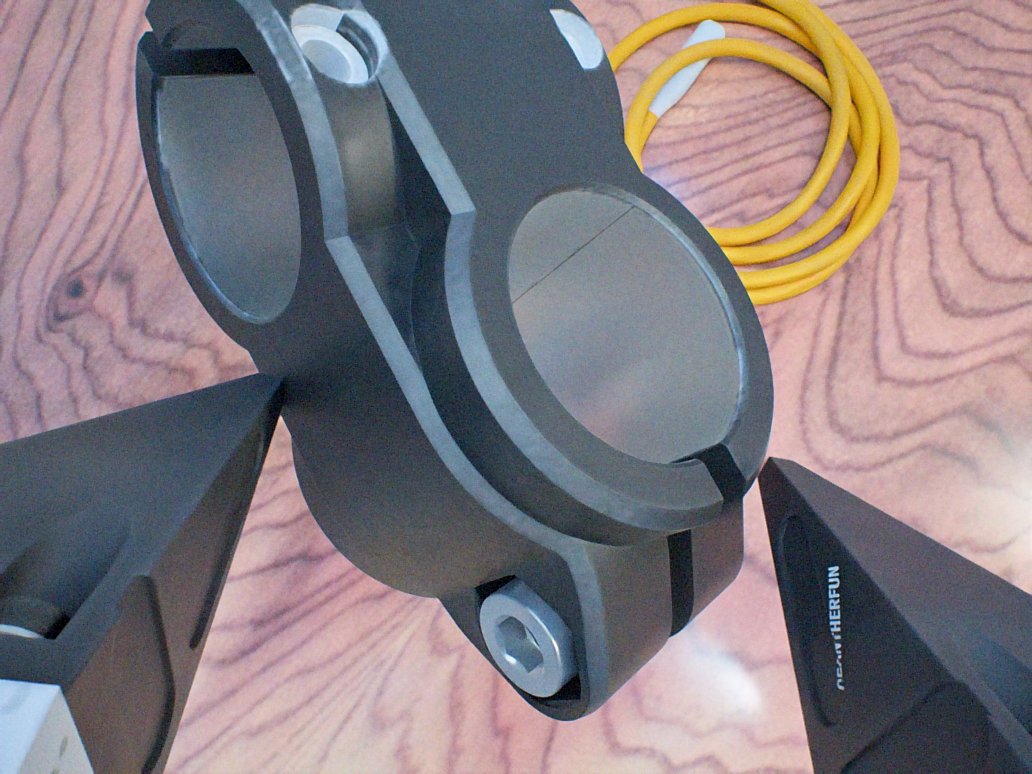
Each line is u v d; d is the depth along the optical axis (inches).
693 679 10.30
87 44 12.54
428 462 3.66
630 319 5.01
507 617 4.25
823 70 11.70
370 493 4.17
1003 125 11.38
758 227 10.99
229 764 10.47
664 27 11.76
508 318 3.45
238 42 3.64
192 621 3.42
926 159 11.36
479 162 3.72
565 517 3.56
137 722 2.87
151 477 3.18
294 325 4.15
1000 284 10.98
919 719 3.16
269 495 11.07
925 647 3.15
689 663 10.34
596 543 3.81
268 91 3.59
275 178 5.29
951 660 3.07
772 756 10.08
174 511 2.98
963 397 10.73
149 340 11.59
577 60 4.51
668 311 4.78
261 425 4.05
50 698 2.01
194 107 4.71
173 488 3.13
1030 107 11.40
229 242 5.02
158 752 3.15
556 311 5.30
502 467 3.46
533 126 4.05
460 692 10.45
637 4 12.08
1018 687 3.11
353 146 3.56
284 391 4.50
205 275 4.83
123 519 2.90
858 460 10.67
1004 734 2.70
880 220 11.24
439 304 3.45
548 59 4.35
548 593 3.95
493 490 3.60
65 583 2.67
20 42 12.62
